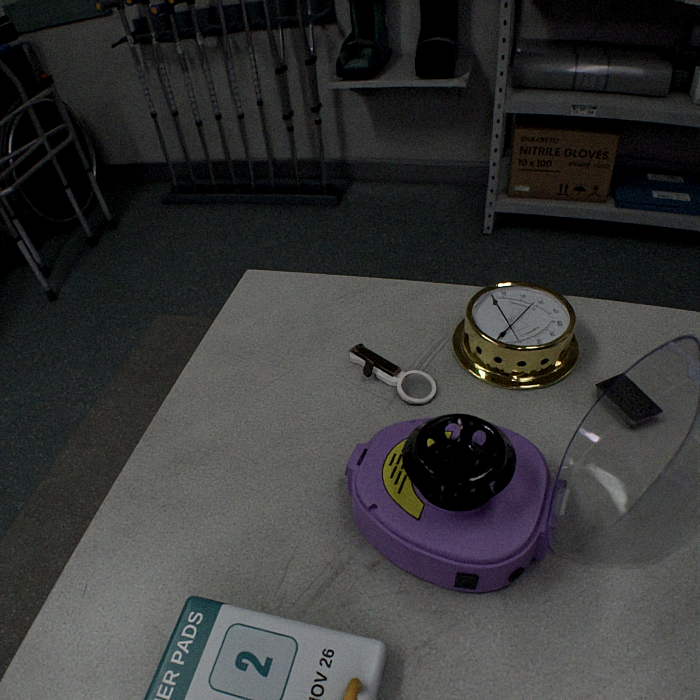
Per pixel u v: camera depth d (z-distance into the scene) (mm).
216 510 439
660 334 489
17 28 2157
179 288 2044
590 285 1738
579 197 1797
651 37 1578
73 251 2363
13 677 374
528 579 368
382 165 2286
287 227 2205
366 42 1722
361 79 1786
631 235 1882
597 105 1503
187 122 2384
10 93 2179
